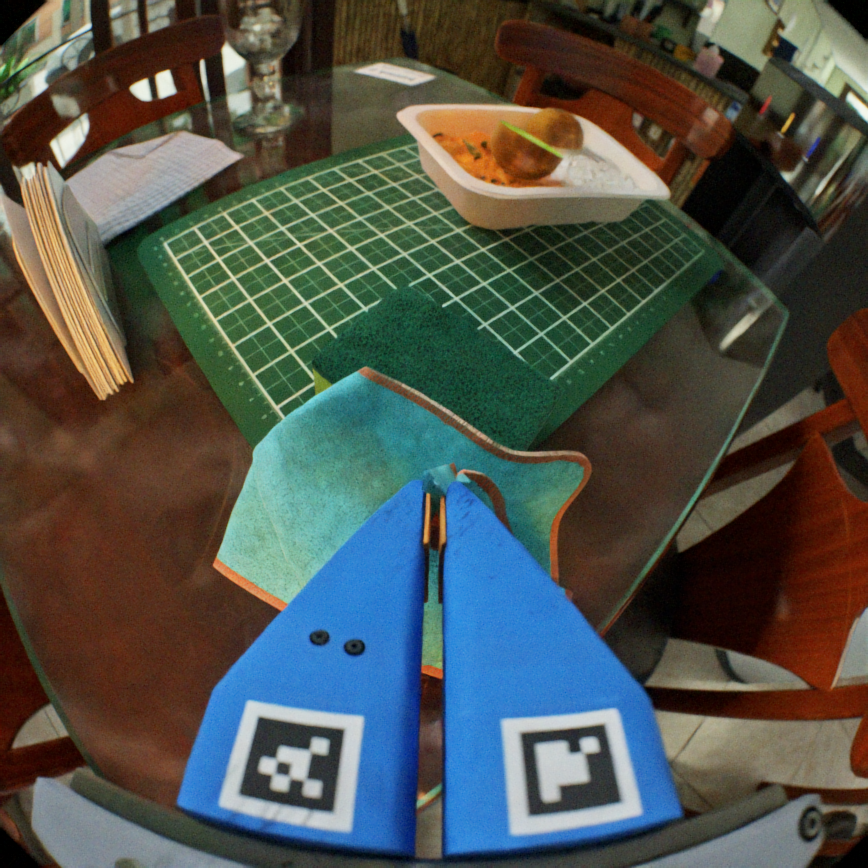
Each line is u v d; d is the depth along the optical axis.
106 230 0.243
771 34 1.435
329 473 0.185
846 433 0.326
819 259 0.412
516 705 0.055
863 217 0.320
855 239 0.357
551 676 0.060
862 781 0.681
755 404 0.786
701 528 1.102
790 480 0.384
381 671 0.061
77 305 0.166
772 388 0.723
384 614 0.072
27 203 0.129
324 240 0.266
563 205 0.282
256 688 0.055
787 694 0.266
